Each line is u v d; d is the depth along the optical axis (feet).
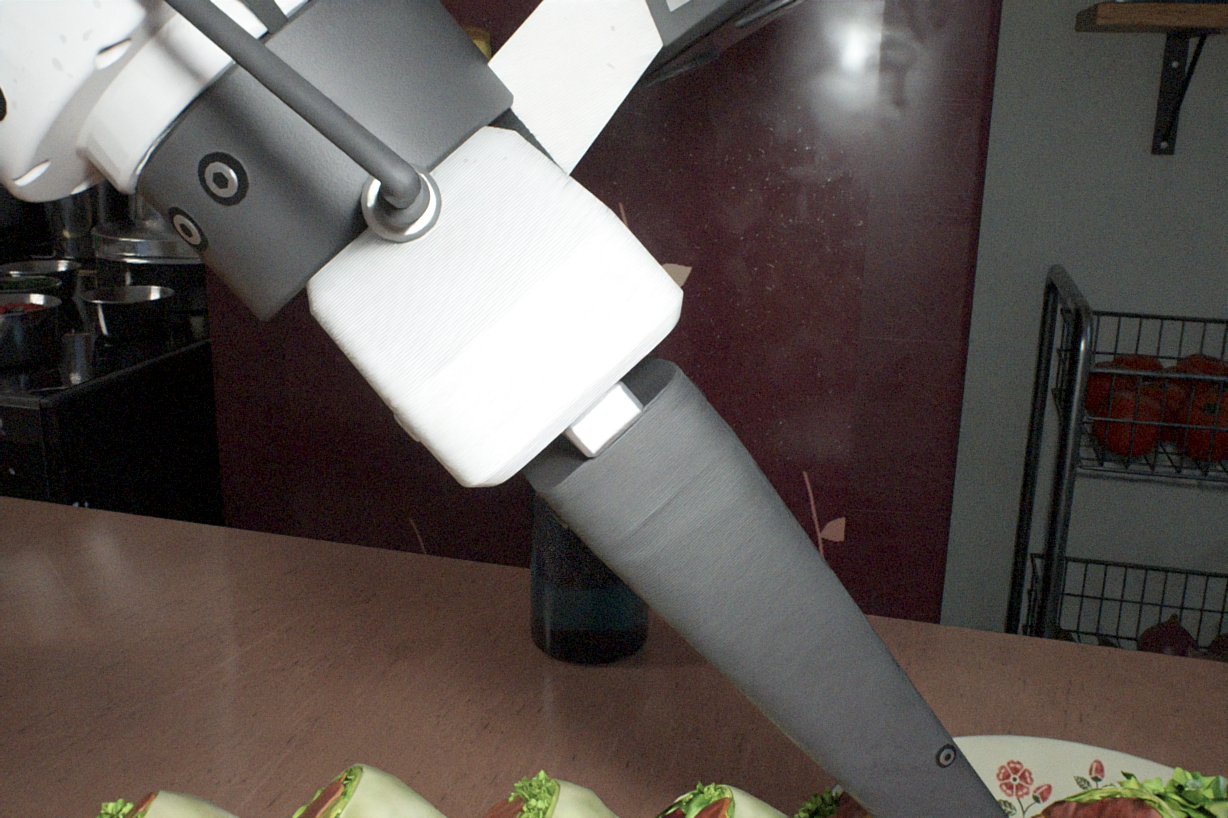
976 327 4.385
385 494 2.859
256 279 0.618
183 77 0.563
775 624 0.581
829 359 2.523
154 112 0.572
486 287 0.515
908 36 2.330
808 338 2.519
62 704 1.805
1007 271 4.308
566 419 0.509
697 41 0.635
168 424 3.225
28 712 1.781
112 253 3.753
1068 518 3.438
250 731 1.745
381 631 2.064
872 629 0.613
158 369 3.164
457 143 0.602
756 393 2.571
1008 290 4.324
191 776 1.631
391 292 0.540
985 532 4.571
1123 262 4.203
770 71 2.394
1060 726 1.804
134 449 3.090
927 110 2.360
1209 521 4.354
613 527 0.536
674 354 2.586
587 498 0.532
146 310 3.362
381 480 2.853
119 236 3.751
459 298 0.519
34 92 0.536
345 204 0.586
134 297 3.546
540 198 0.532
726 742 1.744
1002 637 2.089
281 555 2.374
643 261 0.514
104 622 2.073
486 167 0.559
